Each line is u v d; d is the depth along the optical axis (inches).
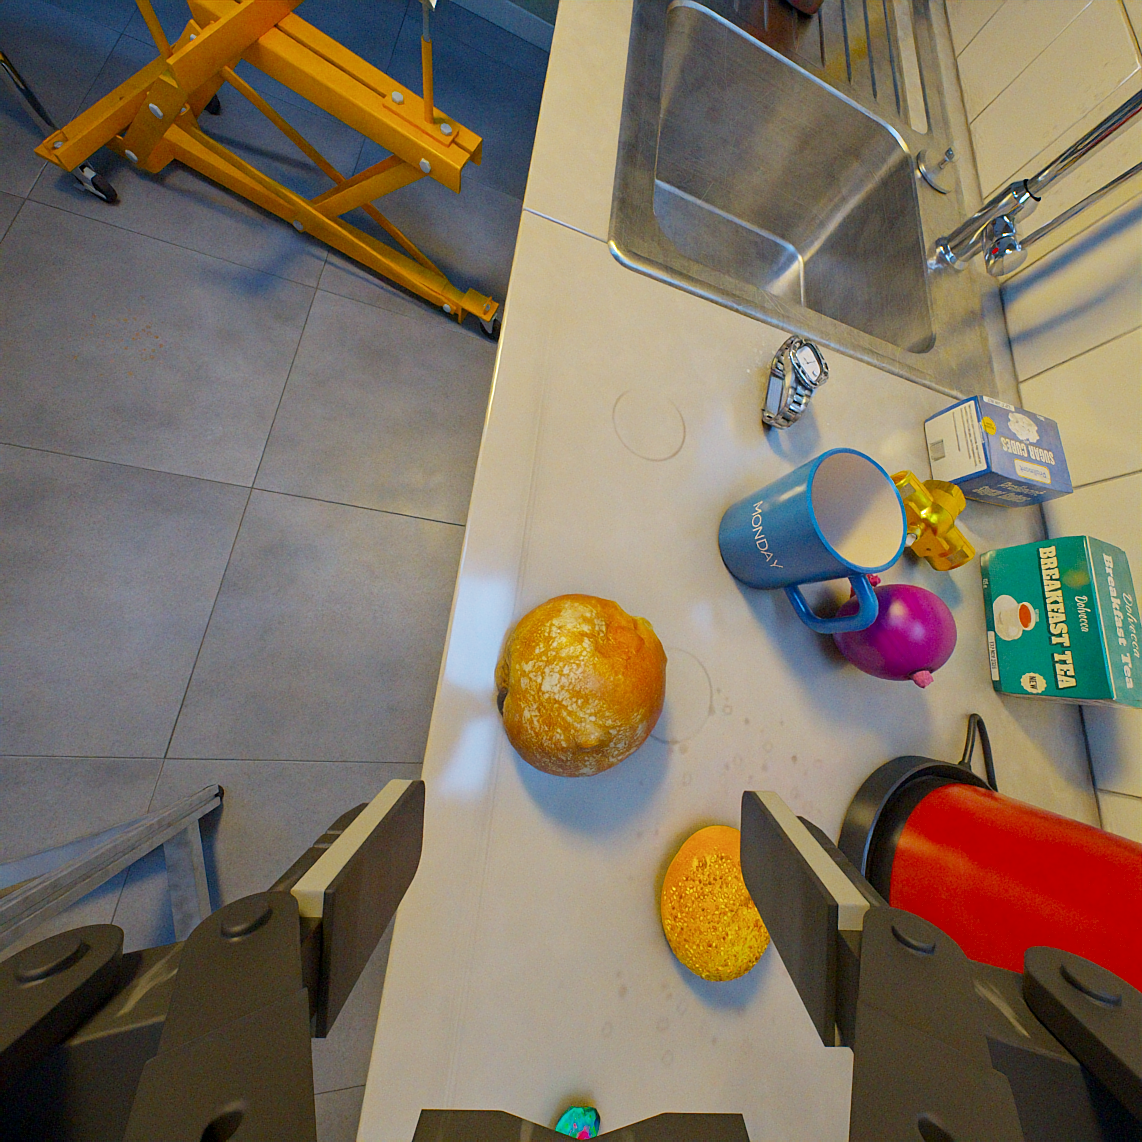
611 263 13.96
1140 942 7.55
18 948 29.64
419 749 40.16
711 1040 9.86
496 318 49.92
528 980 8.94
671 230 24.80
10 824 30.76
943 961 2.23
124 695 34.22
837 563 9.64
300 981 1.98
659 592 11.93
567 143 14.46
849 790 12.59
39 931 30.12
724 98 21.59
